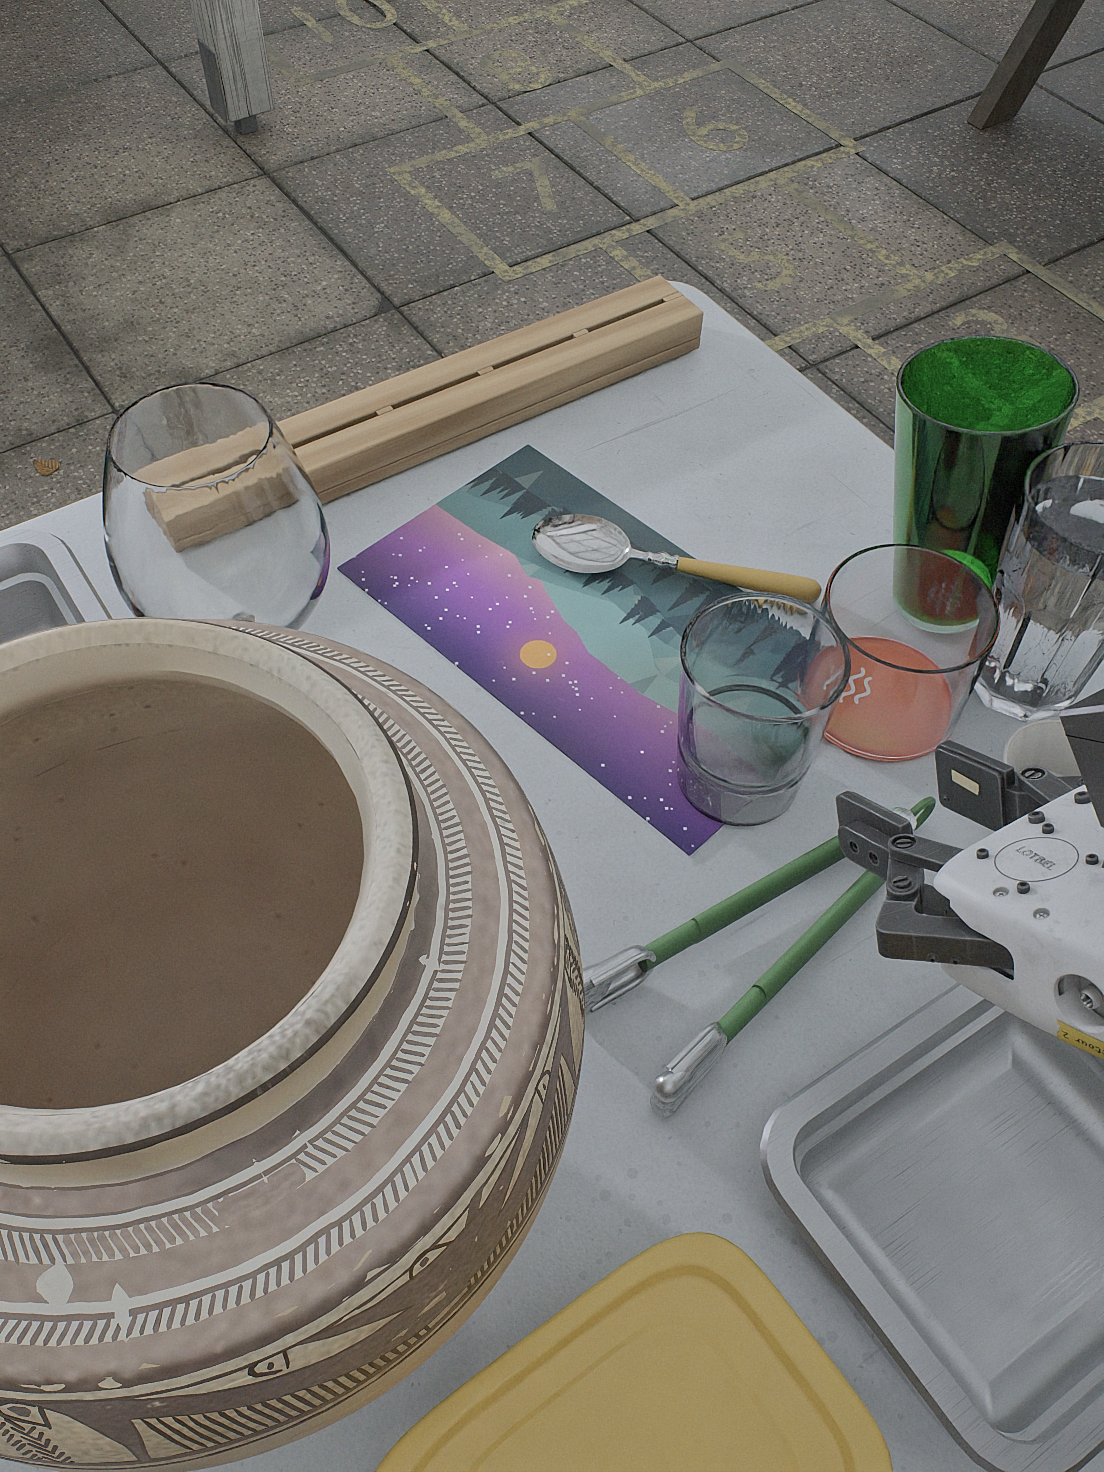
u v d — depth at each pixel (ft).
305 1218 1.104
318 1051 1.129
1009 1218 1.783
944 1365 1.657
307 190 7.758
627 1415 1.421
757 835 2.159
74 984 1.828
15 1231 1.067
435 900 1.255
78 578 2.201
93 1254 1.068
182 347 6.829
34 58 8.694
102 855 1.816
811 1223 1.650
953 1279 1.733
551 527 2.538
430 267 7.295
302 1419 1.207
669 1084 1.793
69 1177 1.069
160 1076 1.849
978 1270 1.741
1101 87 8.658
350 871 1.879
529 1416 1.420
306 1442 1.608
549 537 2.538
